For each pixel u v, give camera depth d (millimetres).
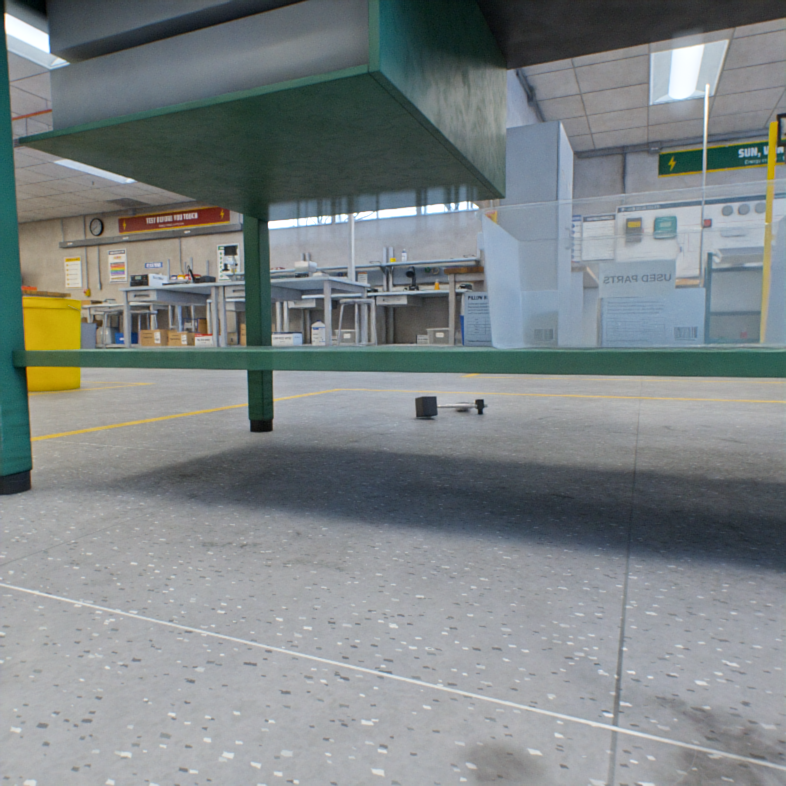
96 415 1933
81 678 415
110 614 513
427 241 8498
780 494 893
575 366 591
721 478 999
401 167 1054
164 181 1135
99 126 851
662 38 1169
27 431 947
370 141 916
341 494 911
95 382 3561
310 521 775
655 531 725
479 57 1064
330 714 373
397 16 719
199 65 834
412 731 356
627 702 384
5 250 907
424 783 314
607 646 454
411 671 421
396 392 2727
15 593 558
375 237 8810
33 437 1483
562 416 1826
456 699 388
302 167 1050
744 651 445
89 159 996
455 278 5424
